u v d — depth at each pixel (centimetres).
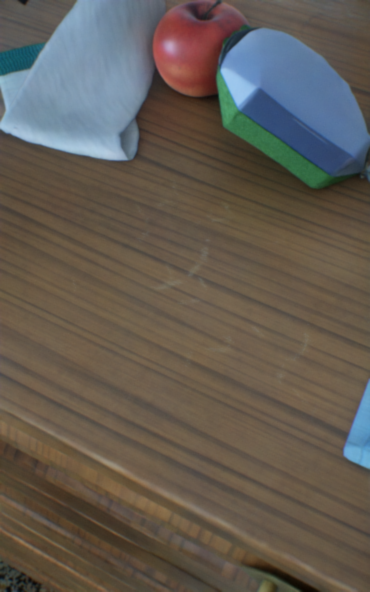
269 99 39.7
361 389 36.3
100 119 47.9
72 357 37.6
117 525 48.2
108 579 66.1
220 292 40.0
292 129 40.8
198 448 34.5
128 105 48.9
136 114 48.5
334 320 38.8
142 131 48.0
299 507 32.7
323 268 40.9
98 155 45.6
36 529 65.0
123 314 39.2
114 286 40.3
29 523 64.4
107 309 39.4
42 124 46.9
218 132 47.8
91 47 47.1
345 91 44.7
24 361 37.5
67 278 40.7
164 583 55.4
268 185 44.9
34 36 54.4
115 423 35.3
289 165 42.9
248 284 40.3
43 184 45.1
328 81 43.7
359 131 42.7
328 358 37.4
